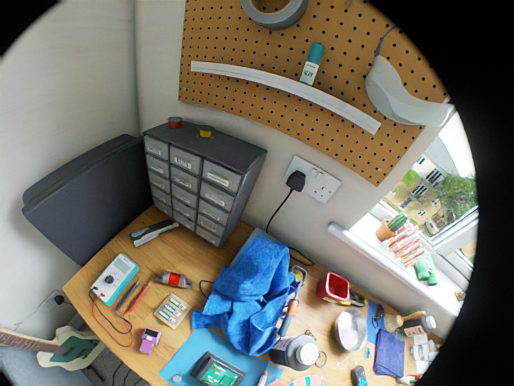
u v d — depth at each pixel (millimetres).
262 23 164
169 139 351
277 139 373
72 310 679
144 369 264
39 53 161
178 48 313
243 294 365
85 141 433
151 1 220
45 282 471
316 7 121
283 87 199
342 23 119
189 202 448
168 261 470
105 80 360
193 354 309
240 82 301
